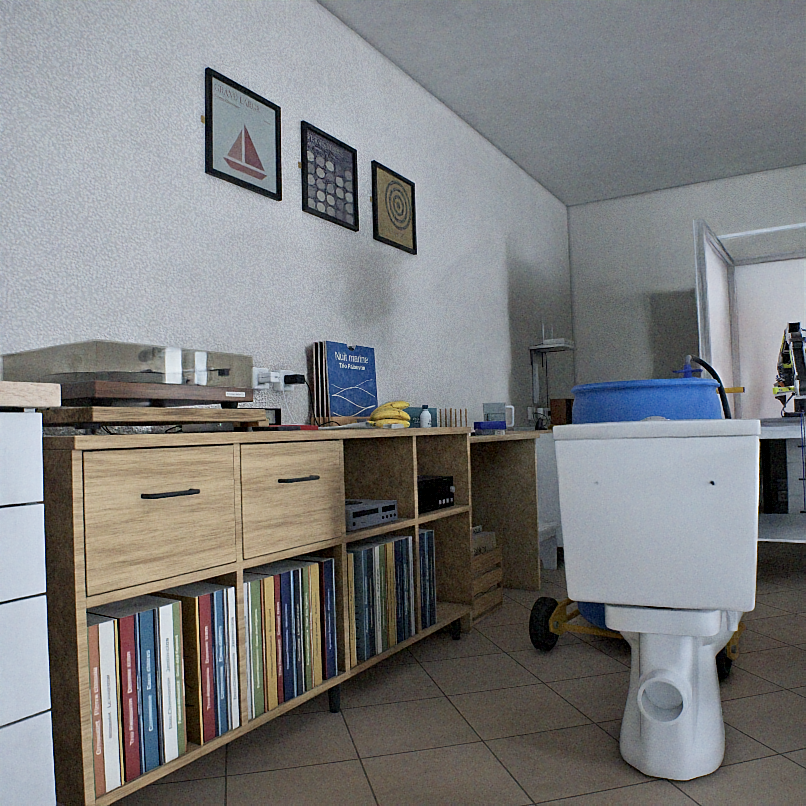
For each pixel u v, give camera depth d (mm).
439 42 3019
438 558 2605
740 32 2953
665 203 5010
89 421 1237
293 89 2548
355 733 1736
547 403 4788
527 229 4610
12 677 976
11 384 979
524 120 3837
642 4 2751
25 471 1012
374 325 2958
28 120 1652
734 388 2674
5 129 1601
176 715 1371
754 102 3633
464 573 2548
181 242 2064
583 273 5327
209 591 1482
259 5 2398
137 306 1919
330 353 2518
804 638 2334
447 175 3618
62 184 1729
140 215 1937
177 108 2065
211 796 1432
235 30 2291
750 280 3990
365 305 2905
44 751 1010
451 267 3610
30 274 1649
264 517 1608
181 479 1402
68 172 1745
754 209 4697
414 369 3234
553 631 2322
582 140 4126
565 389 5151
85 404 1500
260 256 2362
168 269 2018
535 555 3222
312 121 2640
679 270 4957
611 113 3763
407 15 2807
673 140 4140
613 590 1379
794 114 3777
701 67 3263
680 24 2895
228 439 1509
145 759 1302
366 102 2975
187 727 1439
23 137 1640
